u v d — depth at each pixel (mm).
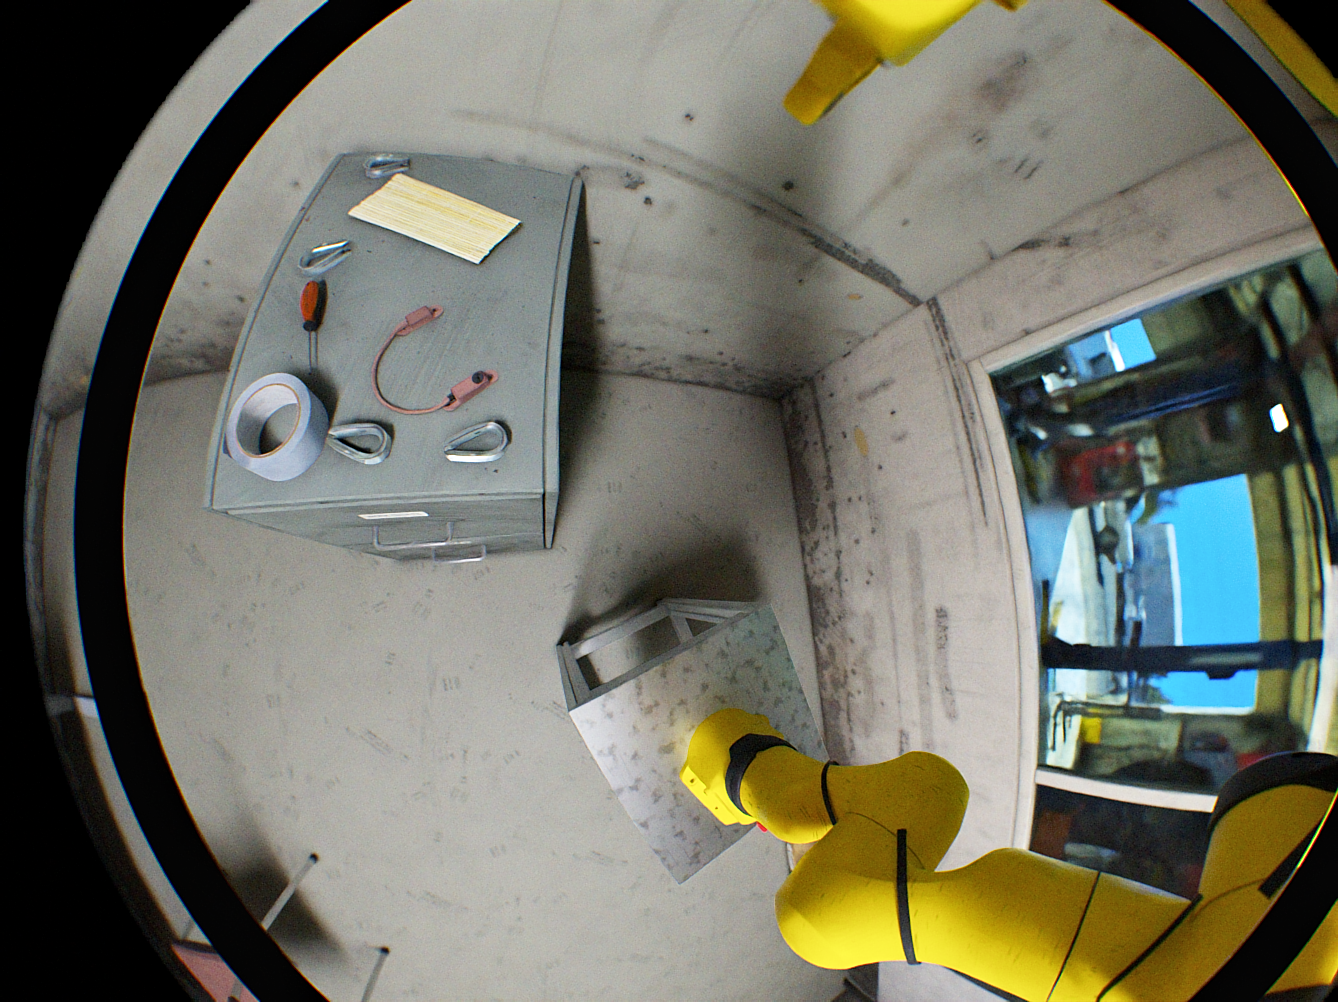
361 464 264
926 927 165
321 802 453
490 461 351
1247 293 2242
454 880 608
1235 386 1949
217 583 376
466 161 327
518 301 382
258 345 176
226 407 155
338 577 618
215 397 368
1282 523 2648
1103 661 2930
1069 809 1596
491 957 569
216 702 313
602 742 442
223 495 157
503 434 349
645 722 483
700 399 1363
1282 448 2649
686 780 490
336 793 490
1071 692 4835
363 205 234
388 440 282
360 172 224
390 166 246
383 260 270
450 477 323
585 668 984
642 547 1151
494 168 355
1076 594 5647
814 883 226
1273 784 61
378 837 524
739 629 600
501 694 832
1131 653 2690
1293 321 1546
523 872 730
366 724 596
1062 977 87
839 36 65
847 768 355
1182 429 4246
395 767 615
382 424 280
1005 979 112
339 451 248
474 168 336
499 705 823
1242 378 1764
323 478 237
